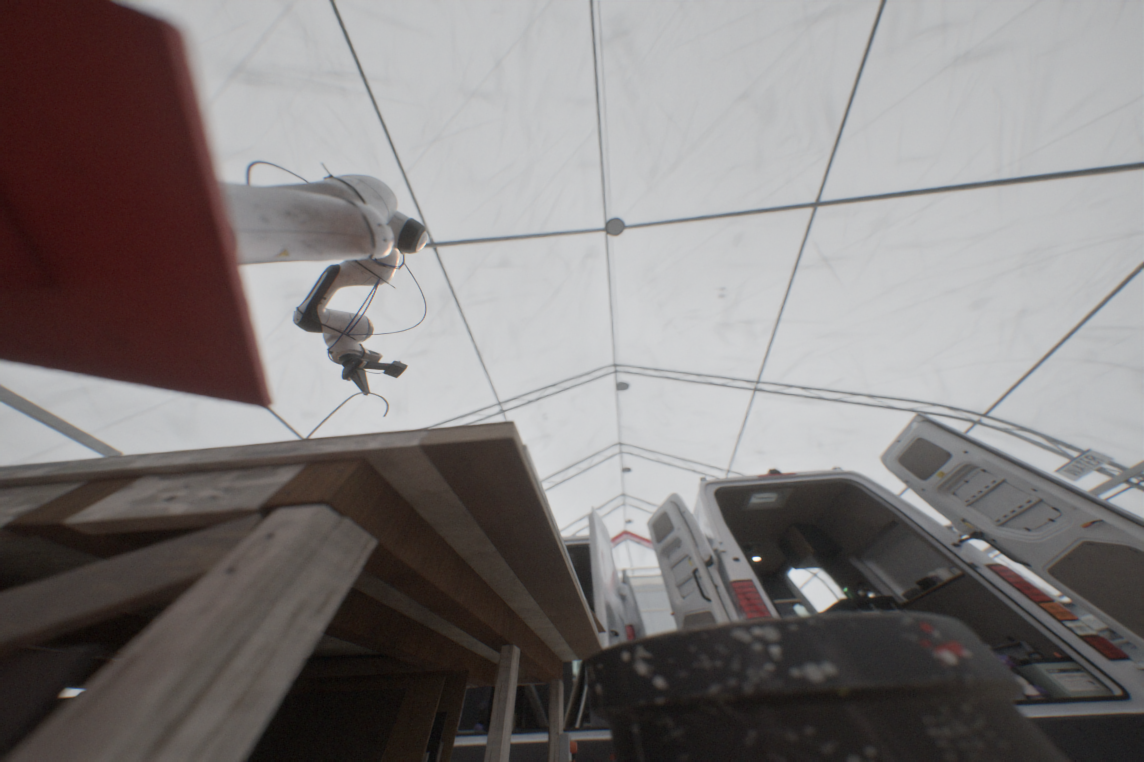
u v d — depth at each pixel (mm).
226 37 2751
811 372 5633
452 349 5336
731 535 2744
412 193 3813
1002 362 4224
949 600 2584
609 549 3604
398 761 683
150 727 204
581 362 7214
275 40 2893
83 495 414
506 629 865
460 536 609
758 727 279
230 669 250
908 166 3608
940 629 320
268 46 2890
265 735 737
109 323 250
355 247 466
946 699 277
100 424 2767
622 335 7156
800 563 3859
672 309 6156
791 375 5844
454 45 3545
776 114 3846
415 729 727
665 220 4816
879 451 5947
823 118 3686
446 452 435
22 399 2214
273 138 3169
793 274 4627
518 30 3779
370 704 772
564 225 5331
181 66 160
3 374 2340
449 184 4163
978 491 2289
